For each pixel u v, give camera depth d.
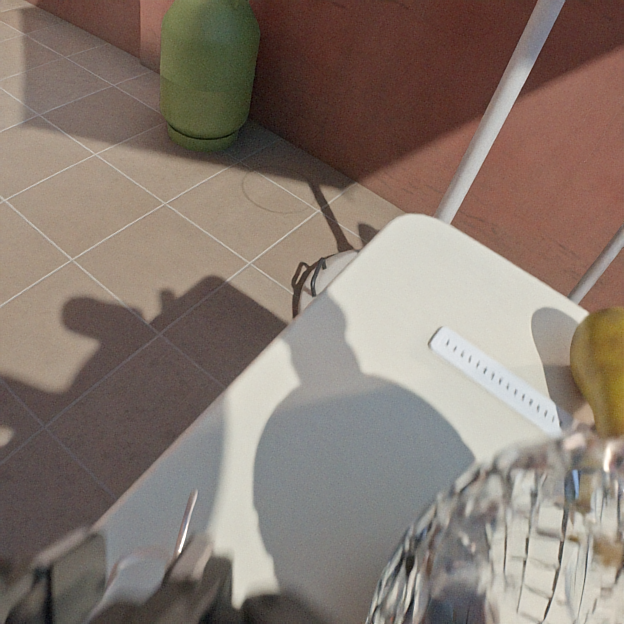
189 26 1.290
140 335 1.144
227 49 1.335
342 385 0.289
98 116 1.646
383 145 1.537
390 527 0.242
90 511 0.881
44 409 0.983
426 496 0.256
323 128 1.634
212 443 0.251
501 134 1.290
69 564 0.117
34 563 0.107
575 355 0.308
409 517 0.247
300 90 1.597
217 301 1.251
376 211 1.607
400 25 1.274
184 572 0.110
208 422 0.258
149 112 1.715
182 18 1.289
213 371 1.126
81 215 1.340
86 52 1.923
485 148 0.860
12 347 1.052
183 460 0.242
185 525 0.157
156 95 1.795
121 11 1.851
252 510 0.234
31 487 0.881
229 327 1.210
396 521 0.244
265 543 0.225
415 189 1.561
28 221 1.288
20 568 0.100
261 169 1.624
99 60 1.896
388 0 1.250
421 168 1.504
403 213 1.631
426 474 0.264
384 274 0.353
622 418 0.261
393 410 0.285
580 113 1.130
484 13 1.127
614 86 1.043
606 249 0.698
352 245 1.481
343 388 0.288
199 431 0.254
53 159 1.464
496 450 0.281
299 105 1.636
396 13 1.260
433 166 1.475
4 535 0.815
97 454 0.952
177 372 1.105
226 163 1.608
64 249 1.254
